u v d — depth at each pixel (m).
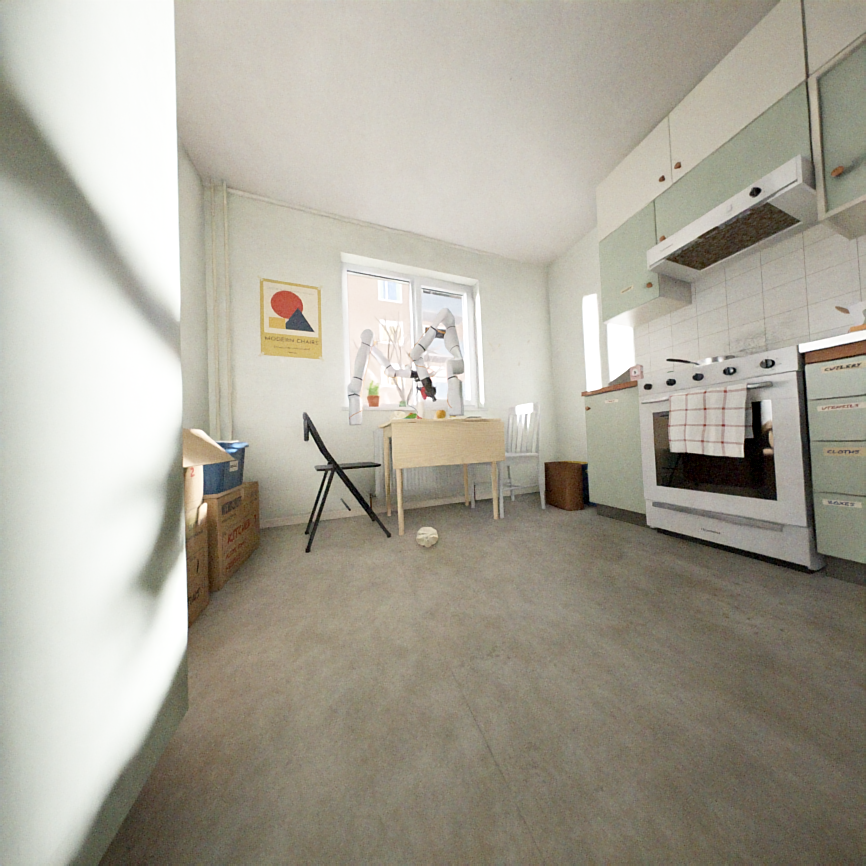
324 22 1.217
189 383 1.654
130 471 0.381
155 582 0.424
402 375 2.230
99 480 0.332
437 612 0.917
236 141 1.672
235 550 1.281
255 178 1.905
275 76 1.387
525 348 2.899
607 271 2.008
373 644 0.783
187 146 1.688
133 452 0.388
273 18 1.199
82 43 0.329
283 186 1.971
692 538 1.410
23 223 0.260
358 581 1.147
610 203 1.969
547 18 1.231
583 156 1.846
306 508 2.092
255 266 2.023
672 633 0.778
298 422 2.092
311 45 1.285
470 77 1.421
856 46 1.035
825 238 1.314
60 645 0.281
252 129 1.612
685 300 1.789
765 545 1.125
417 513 2.209
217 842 0.400
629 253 1.854
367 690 0.637
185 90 1.426
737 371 1.185
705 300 1.748
